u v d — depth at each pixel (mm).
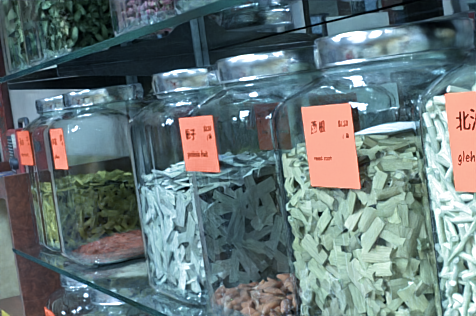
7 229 2224
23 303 1872
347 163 718
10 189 1858
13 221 1861
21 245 1869
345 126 712
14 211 1862
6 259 2223
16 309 2073
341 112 714
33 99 2685
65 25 1472
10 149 2118
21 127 2157
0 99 2975
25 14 1567
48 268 1897
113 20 1512
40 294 1889
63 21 1470
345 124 712
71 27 1474
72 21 1482
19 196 1867
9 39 1759
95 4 1501
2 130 3021
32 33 1579
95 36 1495
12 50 1799
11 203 1859
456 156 601
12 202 1860
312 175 768
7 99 2953
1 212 2217
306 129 765
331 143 734
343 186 728
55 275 1904
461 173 599
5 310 2078
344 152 719
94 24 1495
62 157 1487
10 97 2951
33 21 1541
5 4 1739
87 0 1487
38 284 1887
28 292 1877
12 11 1723
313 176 767
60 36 1473
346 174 721
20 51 1714
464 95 585
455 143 600
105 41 1499
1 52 2944
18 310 2059
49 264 1898
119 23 1194
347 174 720
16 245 1864
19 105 2856
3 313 2079
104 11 1502
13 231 1861
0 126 3039
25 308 1874
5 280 2222
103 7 1505
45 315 1894
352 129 704
